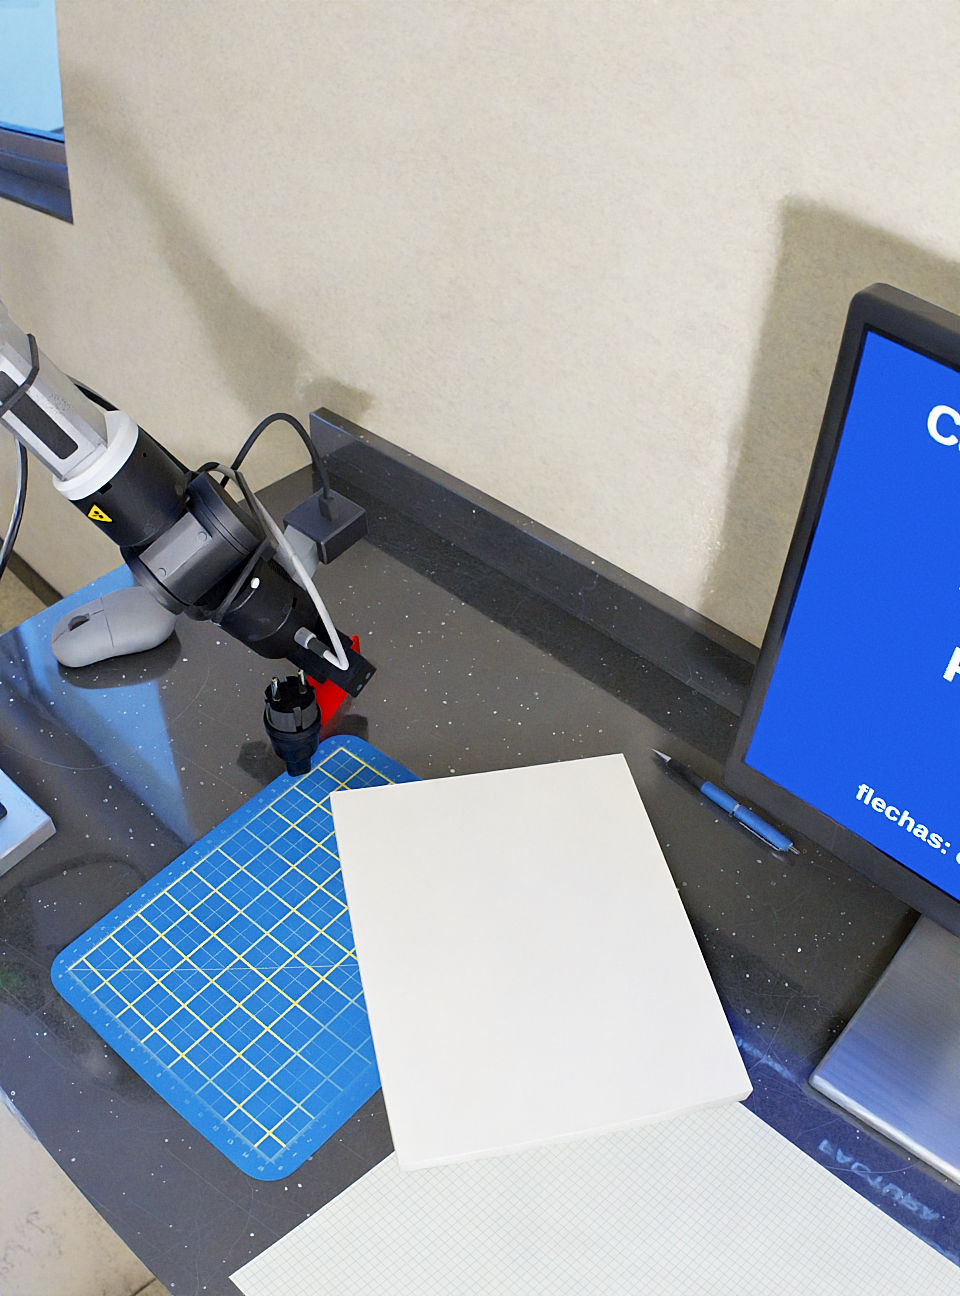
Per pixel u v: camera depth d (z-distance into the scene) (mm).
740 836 750
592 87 644
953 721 508
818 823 617
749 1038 629
